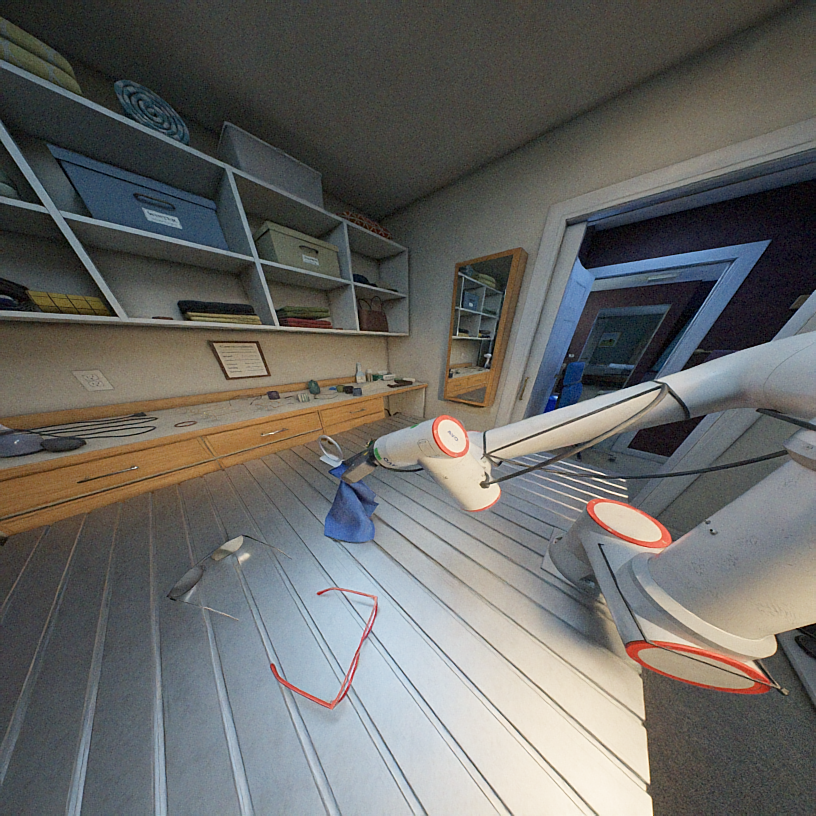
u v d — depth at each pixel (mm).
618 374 5333
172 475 860
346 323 1491
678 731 607
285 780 242
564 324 1768
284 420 1106
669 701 658
